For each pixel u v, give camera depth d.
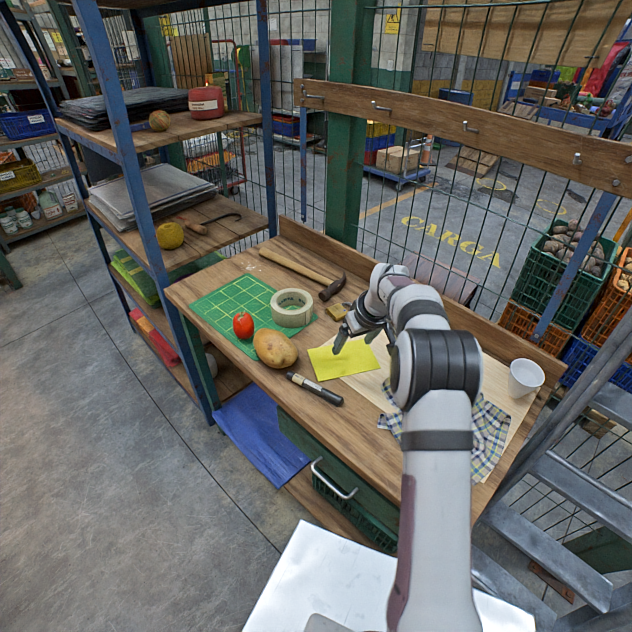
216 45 5.506
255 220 1.290
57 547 1.161
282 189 3.731
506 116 0.595
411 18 3.285
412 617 0.202
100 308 2.246
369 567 0.525
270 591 0.495
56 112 1.248
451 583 0.207
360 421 0.720
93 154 1.450
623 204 4.003
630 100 4.429
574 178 0.562
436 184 3.992
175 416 1.655
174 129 0.927
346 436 0.694
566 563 0.771
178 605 1.051
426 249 2.846
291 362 0.794
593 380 0.601
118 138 0.758
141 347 1.990
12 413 1.596
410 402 0.268
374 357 0.848
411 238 2.975
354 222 1.119
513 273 2.629
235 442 1.372
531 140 0.585
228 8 4.879
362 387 0.784
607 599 0.721
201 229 1.190
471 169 4.381
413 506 0.237
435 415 0.252
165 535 1.230
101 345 1.991
